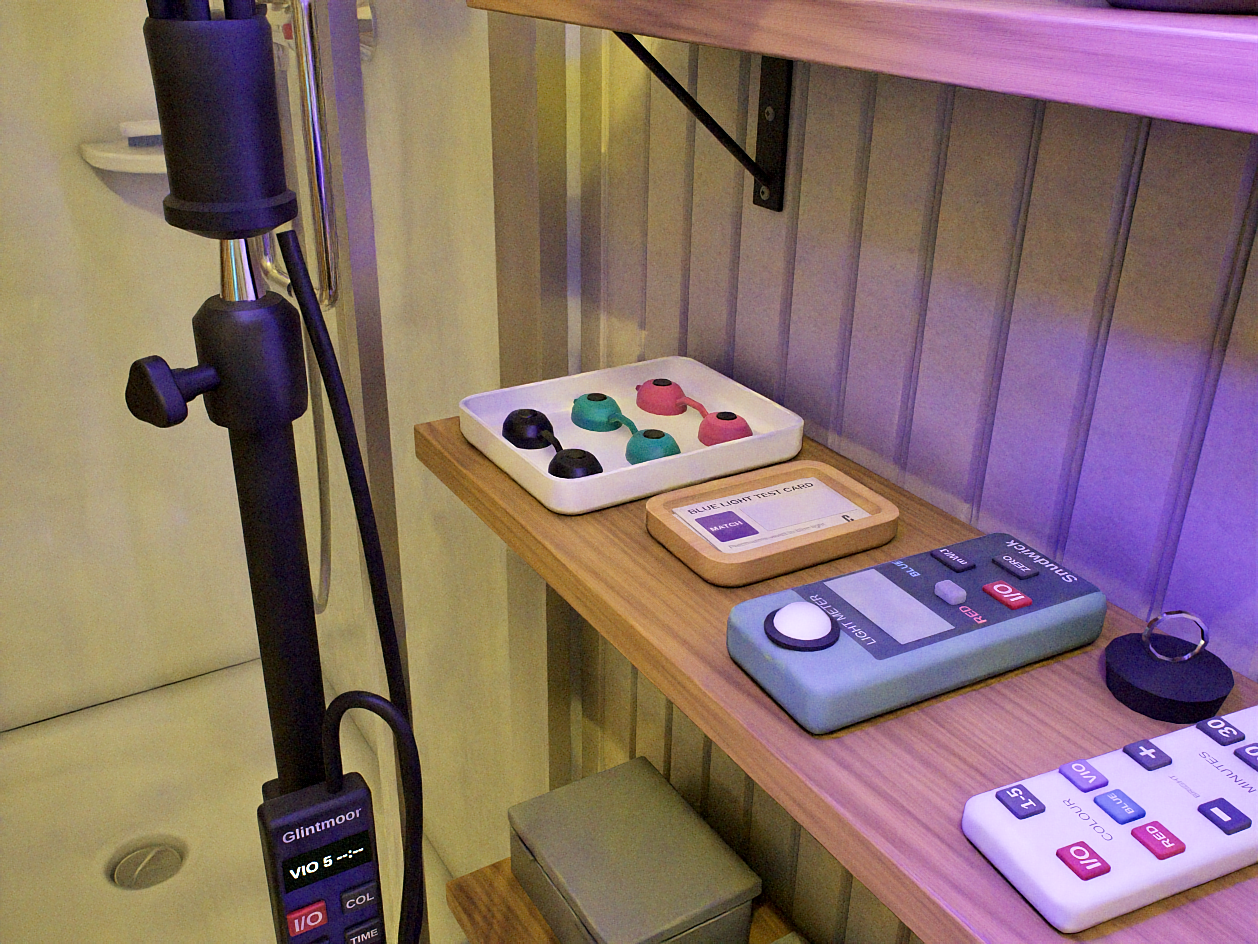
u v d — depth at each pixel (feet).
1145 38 0.946
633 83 2.501
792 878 2.639
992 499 1.865
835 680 1.376
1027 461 1.786
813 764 1.364
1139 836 1.177
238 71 1.127
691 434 2.199
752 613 1.497
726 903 2.480
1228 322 1.465
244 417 1.270
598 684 3.314
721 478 2.058
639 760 2.874
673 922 2.414
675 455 1.970
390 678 1.503
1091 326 1.637
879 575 1.583
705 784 2.910
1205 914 1.166
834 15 1.244
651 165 2.509
